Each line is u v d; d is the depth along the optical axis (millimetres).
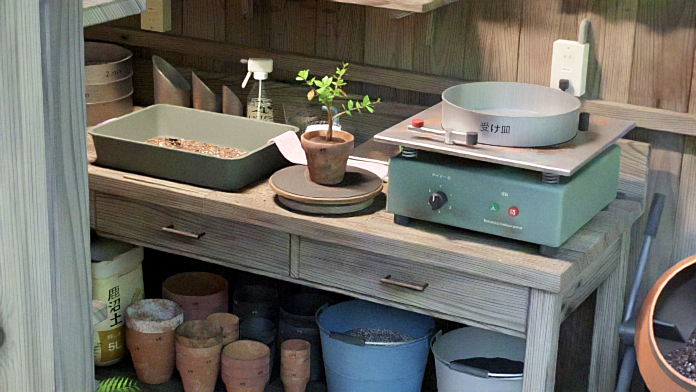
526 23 3267
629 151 3170
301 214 3007
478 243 2869
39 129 1436
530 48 3279
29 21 1392
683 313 2970
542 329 2805
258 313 3585
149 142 3470
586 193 2890
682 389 2652
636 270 3032
